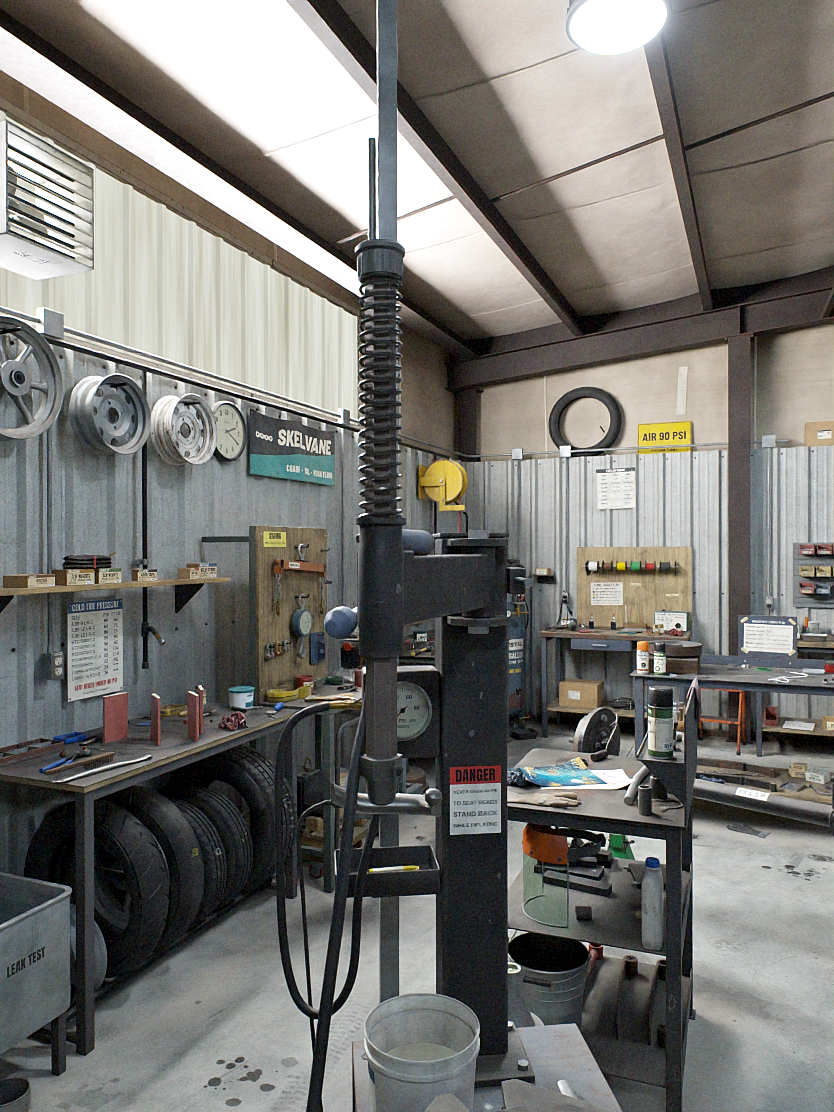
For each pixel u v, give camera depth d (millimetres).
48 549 3115
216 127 3786
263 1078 2412
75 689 3251
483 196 4701
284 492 4722
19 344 3031
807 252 6072
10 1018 2239
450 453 7721
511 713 6908
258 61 3328
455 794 1529
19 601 3035
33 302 3245
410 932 3329
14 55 2876
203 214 4291
